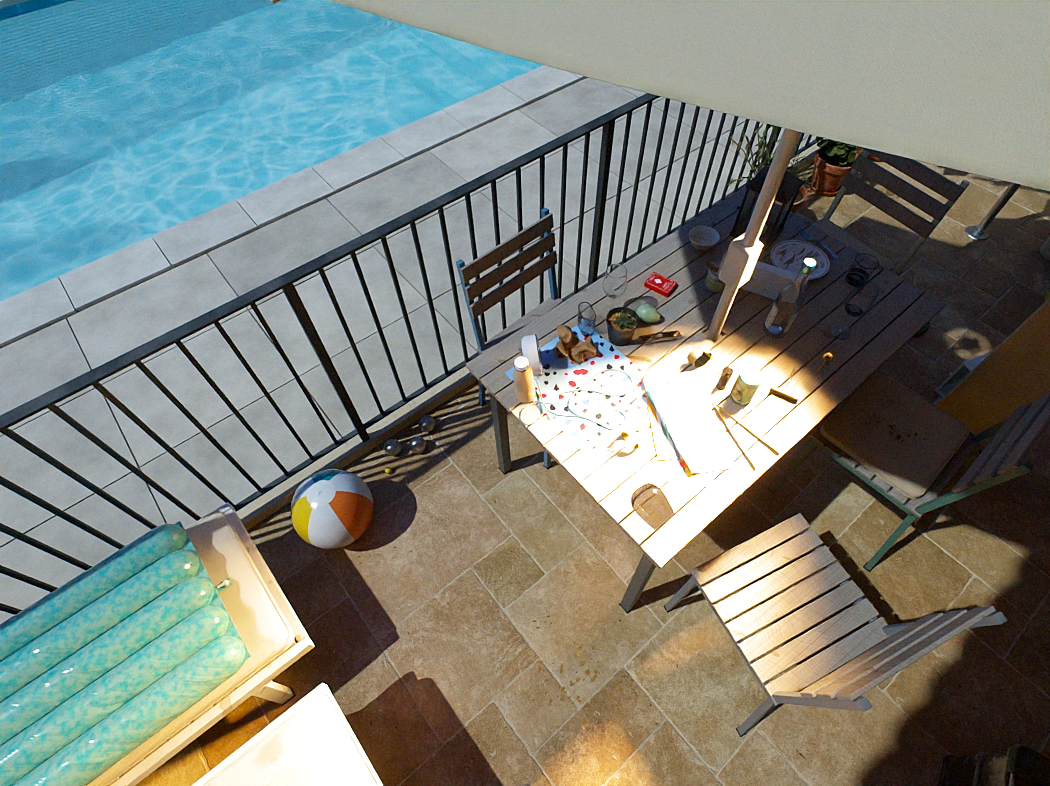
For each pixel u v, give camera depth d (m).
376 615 2.104
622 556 2.216
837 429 1.953
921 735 1.874
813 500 2.336
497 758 1.851
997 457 1.605
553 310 1.940
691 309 1.940
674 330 1.885
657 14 0.514
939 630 1.302
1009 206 3.344
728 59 0.488
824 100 0.461
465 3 0.545
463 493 2.371
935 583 2.145
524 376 1.616
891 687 1.953
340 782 1.524
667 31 0.507
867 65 0.465
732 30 0.497
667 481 1.587
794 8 0.494
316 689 1.699
